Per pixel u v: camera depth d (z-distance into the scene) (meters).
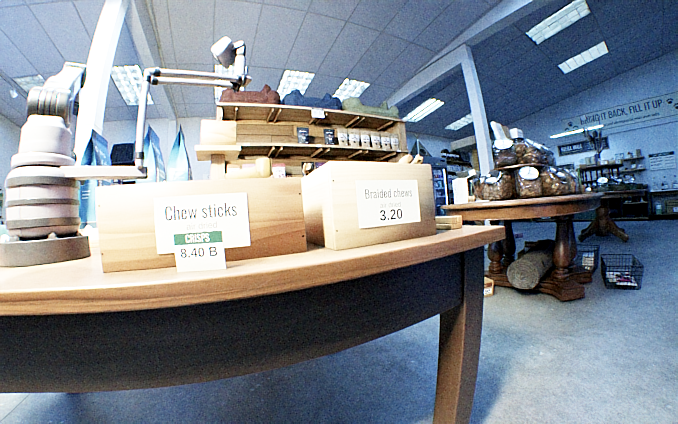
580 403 0.518
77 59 2.223
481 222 3.934
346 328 0.349
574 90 4.774
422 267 0.417
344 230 0.376
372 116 3.171
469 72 3.360
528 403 0.620
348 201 0.381
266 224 0.349
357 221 0.386
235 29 2.814
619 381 0.518
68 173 0.344
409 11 2.863
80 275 0.220
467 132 7.757
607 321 0.907
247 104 2.479
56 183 0.316
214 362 0.267
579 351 0.783
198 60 3.210
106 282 0.198
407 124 6.841
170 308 0.250
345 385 0.945
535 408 0.585
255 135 2.905
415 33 3.318
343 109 3.148
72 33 1.818
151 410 0.684
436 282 0.432
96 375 0.195
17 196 0.256
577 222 4.910
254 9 2.553
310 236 0.486
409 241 0.400
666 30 2.043
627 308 0.935
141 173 0.461
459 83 4.806
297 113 2.874
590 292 1.306
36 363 0.158
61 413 0.505
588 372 0.638
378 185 0.402
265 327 0.299
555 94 5.084
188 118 4.714
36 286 0.155
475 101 3.366
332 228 0.375
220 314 0.276
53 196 0.312
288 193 0.366
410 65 4.161
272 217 0.354
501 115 6.476
